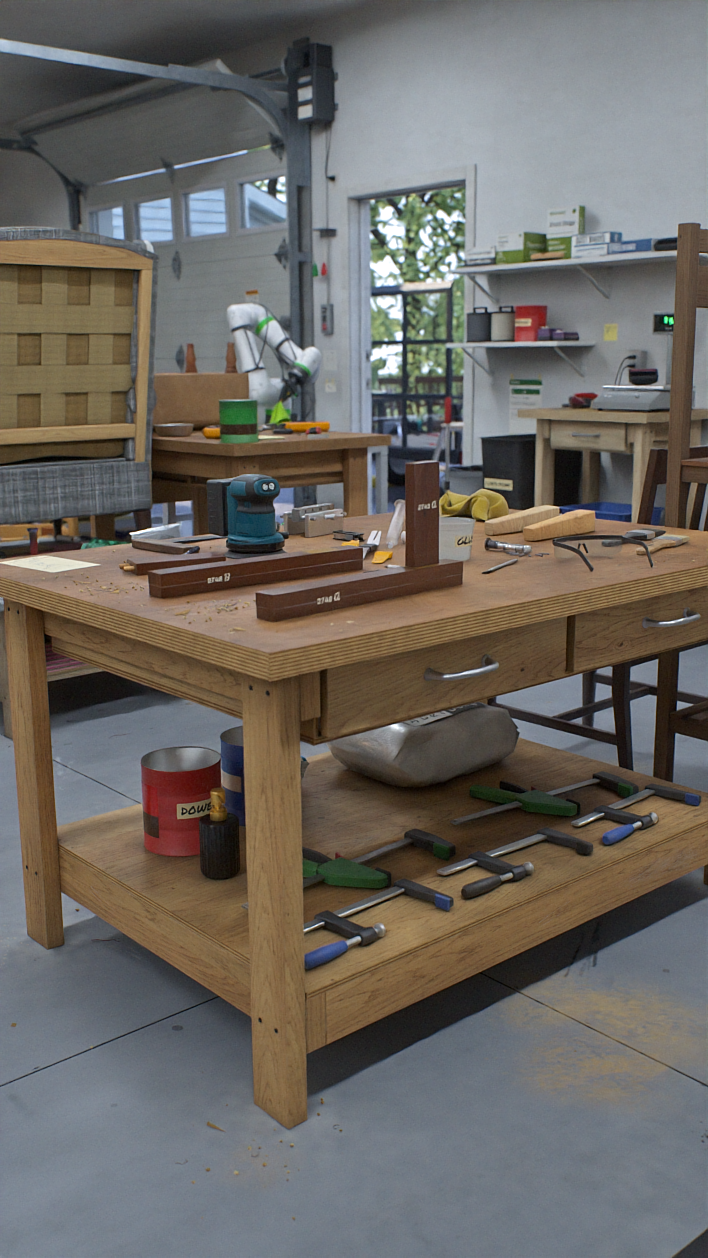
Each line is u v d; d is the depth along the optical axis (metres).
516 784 2.712
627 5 5.451
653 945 2.418
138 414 4.176
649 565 2.245
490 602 1.921
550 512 2.720
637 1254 1.588
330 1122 1.868
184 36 7.272
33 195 9.737
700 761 3.508
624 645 2.213
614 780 2.658
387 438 4.453
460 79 6.241
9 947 2.434
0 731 3.851
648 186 5.506
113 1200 1.699
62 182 9.000
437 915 2.080
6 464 4.003
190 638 1.742
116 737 3.779
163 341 8.505
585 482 5.827
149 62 7.902
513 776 2.763
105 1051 2.065
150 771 2.317
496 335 6.044
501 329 6.022
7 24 6.978
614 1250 1.596
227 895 2.165
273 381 6.413
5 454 3.937
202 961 2.044
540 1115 1.881
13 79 8.346
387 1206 1.682
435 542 2.025
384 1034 2.109
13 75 8.229
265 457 4.229
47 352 3.918
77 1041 2.096
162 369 8.568
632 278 5.641
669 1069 1.999
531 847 2.364
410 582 1.984
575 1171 1.751
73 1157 1.792
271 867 1.780
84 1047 2.078
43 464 4.023
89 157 8.487
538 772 2.788
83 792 3.302
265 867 1.792
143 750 3.652
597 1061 2.022
